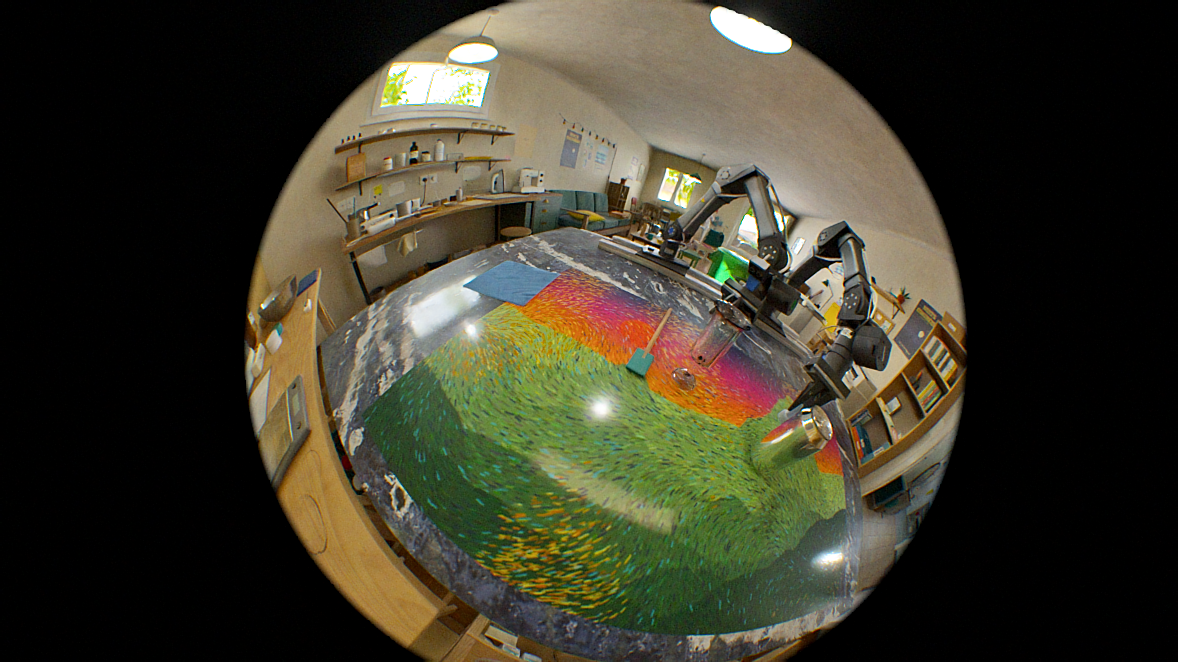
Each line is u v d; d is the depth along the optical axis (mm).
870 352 147
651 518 173
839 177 766
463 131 824
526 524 144
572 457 208
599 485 192
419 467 142
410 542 82
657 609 92
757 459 225
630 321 412
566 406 251
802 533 144
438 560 84
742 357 431
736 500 195
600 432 237
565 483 185
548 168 2060
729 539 155
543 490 174
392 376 197
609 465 210
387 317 259
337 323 731
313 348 140
